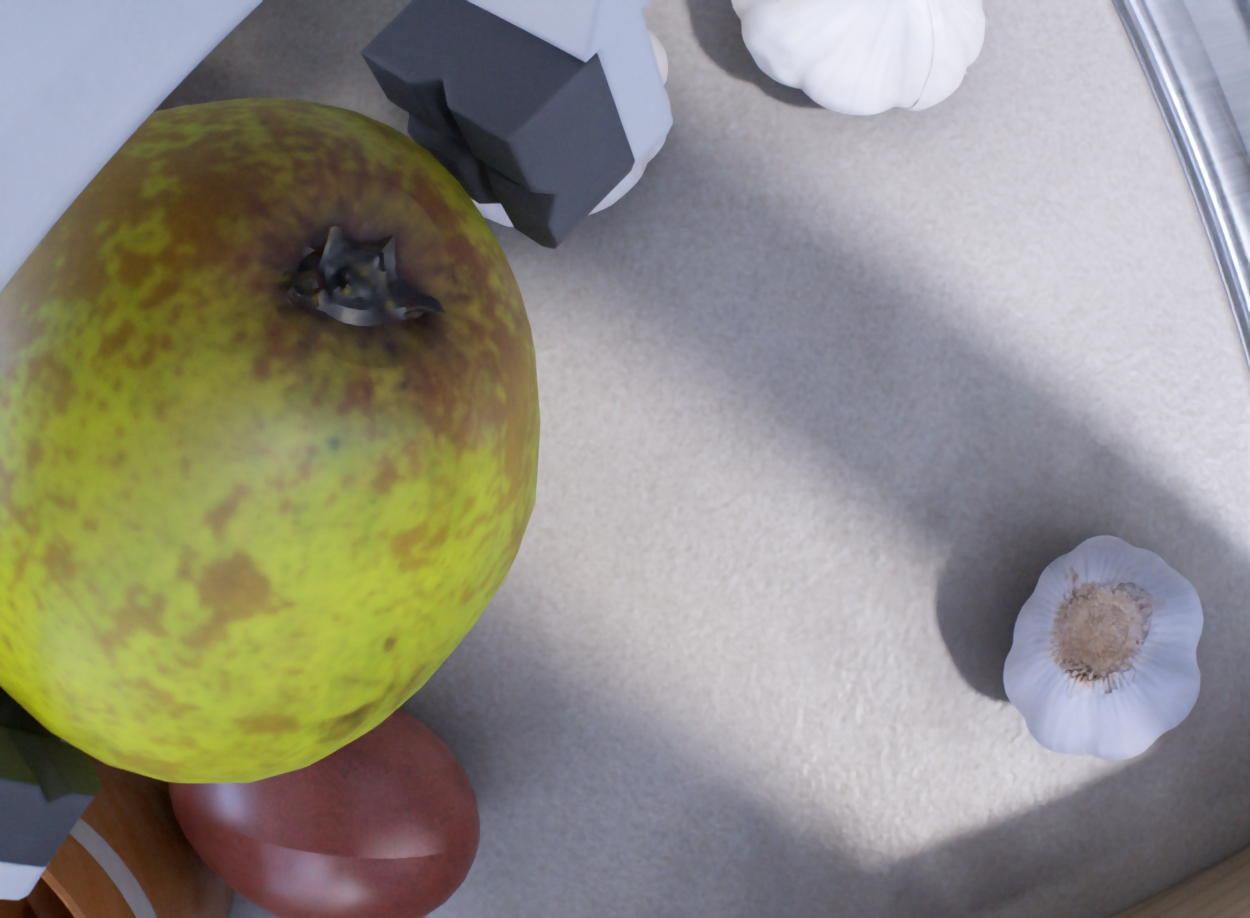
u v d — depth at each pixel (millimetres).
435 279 71
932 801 261
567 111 77
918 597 261
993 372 260
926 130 260
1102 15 257
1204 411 257
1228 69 253
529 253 266
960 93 260
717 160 263
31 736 77
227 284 61
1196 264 256
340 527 64
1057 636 224
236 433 60
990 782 260
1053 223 259
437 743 238
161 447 59
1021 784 260
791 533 263
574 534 266
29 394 59
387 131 76
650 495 265
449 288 71
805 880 263
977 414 260
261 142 67
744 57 263
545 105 75
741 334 263
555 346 266
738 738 264
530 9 76
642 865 265
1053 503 259
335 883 210
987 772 260
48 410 58
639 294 265
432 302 68
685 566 264
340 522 64
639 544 265
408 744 229
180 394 59
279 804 211
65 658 64
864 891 262
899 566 261
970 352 260
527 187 80
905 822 261
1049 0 258
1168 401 257
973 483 260
